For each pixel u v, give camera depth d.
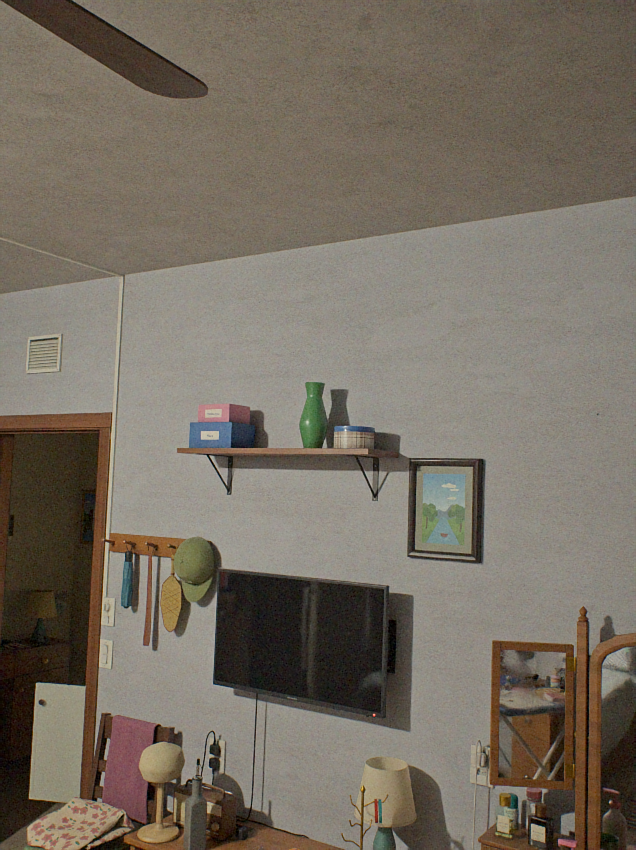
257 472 3.230
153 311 3.606
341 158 2.331
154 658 3.435
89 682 3.609
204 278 3.463
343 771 2.917
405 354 2.923
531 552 2.622
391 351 2.955
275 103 2.011
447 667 2.741
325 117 2.078
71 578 5.889
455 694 2.718
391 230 2.956
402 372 2.924
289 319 3.209
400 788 2.622
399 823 2.591
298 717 3.035
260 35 1.711
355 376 3.027
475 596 2.710
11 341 4.117
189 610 3.356
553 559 2.583
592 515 2.530
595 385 2.559
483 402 2.751
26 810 4.669
